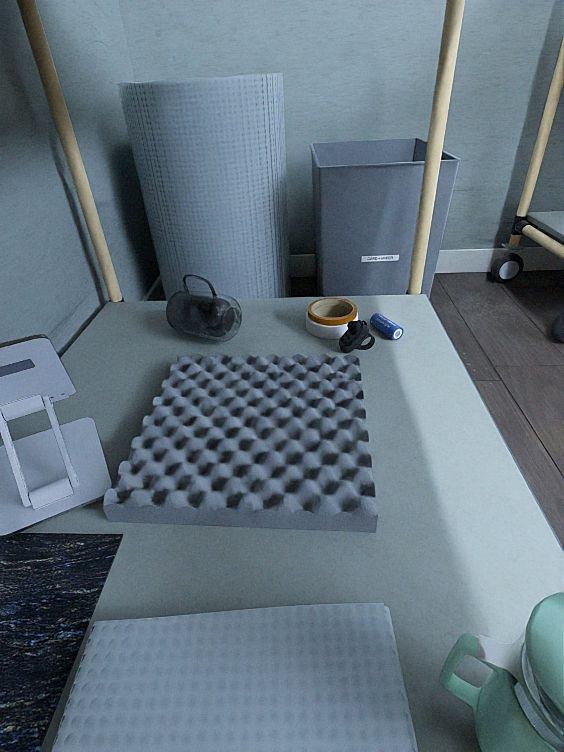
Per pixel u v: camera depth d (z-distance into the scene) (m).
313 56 1.168
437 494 0.492
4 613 0.402
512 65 1.160
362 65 1.174
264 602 0.402
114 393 0.682
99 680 0.356
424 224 0.840
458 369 0.690
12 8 0.712
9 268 0.696
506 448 0.545
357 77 1.191
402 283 1.068
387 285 1.071
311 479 0.486
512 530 0.450
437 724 0.321
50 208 0.810
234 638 0.377
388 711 0.329
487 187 1.341
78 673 0.361
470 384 0.656
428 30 1.125
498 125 1.242
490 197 1.358
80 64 0.925
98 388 0.695
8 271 0.694
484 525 0.457
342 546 0.445
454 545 0.439
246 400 0.609
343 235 0.994
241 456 0.509
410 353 0.735
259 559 0.437
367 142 1.192
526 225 1.251
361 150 1.203
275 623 0.386
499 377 0.993
